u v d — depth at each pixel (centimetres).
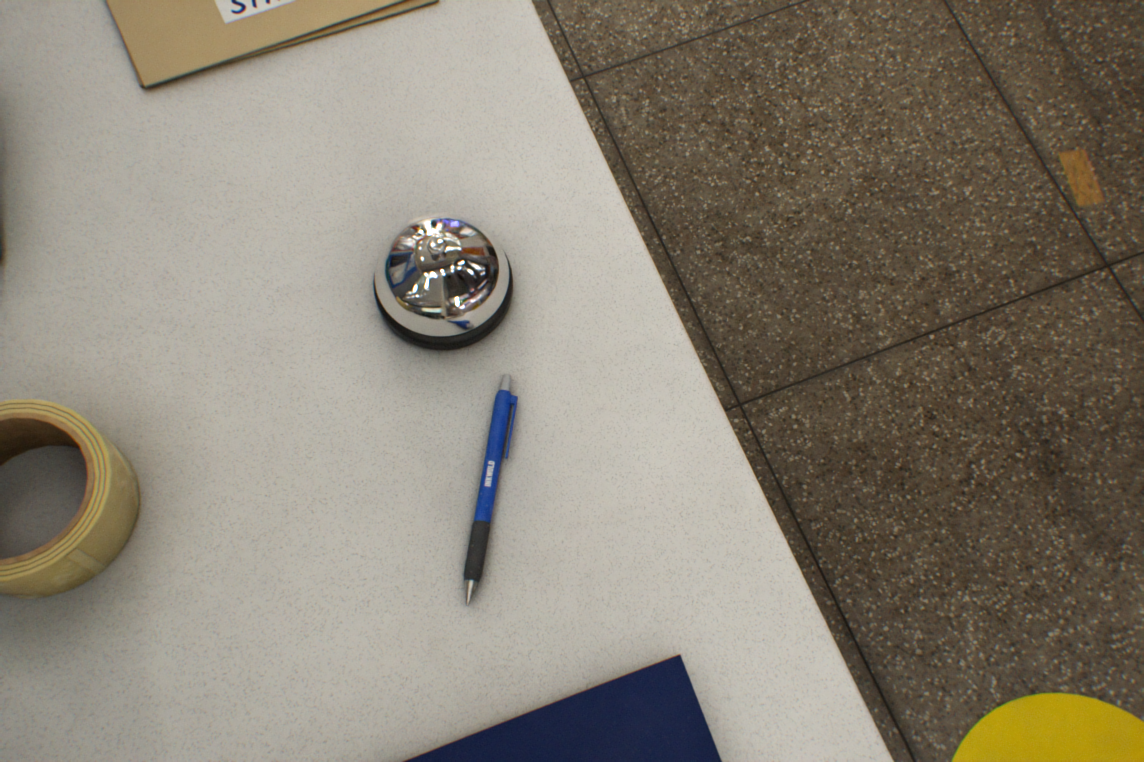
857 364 176.3
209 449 70.0
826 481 169.7
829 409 173.7
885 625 162.8
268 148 77.3
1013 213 186.1
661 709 64.0
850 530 167.3
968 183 187.8
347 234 75.3
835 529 167.3
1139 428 174.1
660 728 63.7
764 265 181.7
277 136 77.6
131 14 79.9
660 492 69.9
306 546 68.2
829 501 168.7
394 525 68.7
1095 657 162.3
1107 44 197.4
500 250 72.2
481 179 77.1
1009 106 192.9
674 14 197.6
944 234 184.5
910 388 175.2
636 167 187.2
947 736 158.0
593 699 64.1
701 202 185.3
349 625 66.7
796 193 186.4
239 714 64.9
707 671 66.3
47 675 65.4
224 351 72.2
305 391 71.5
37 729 64.4
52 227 74.8
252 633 66.4
